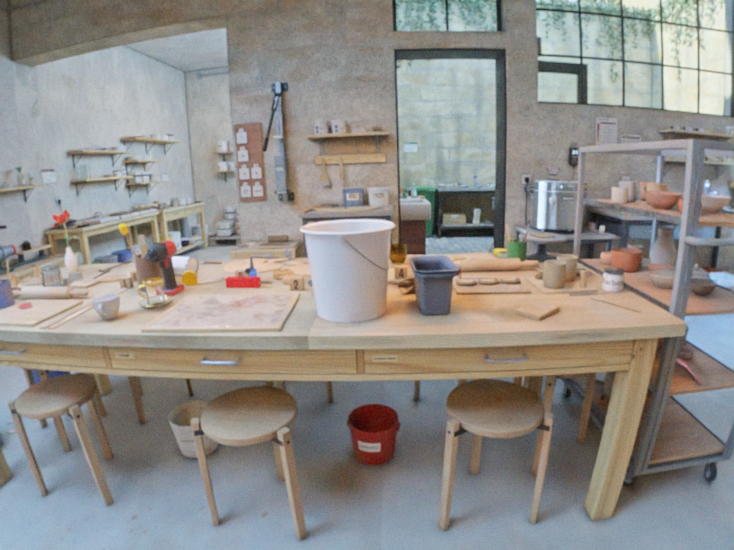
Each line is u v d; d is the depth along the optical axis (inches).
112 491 57.97
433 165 288.63
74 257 75.93
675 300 44.92
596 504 49.13
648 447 50.55
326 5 123.05
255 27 125.79
